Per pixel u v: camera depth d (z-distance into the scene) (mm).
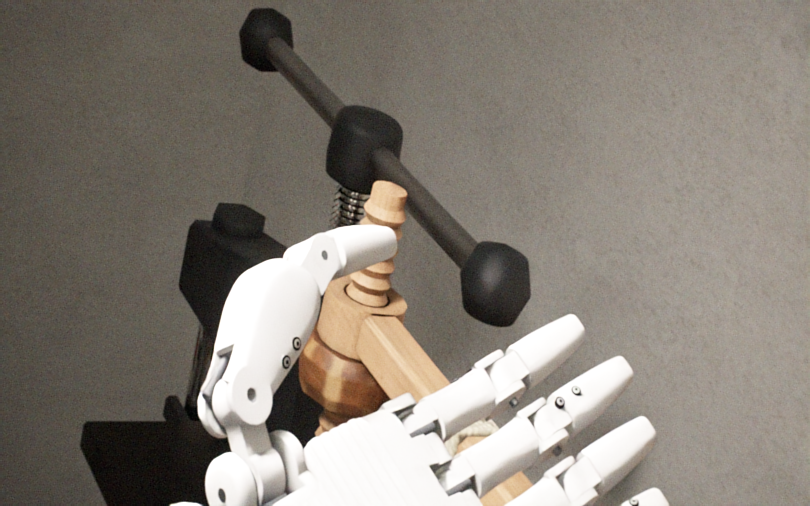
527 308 1633
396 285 1871
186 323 2296
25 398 2222
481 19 1733
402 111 1876
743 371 1351
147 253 2227
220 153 2224
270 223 2180
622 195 1504
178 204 2222
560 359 565
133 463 1430
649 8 1482
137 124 2152
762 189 1341
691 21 1429
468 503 513
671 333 1434
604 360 1518
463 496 514
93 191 2157
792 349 1303
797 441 1294
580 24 1575
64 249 2168
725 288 1375
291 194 2127
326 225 2034
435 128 1808
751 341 1345
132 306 2246
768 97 1339
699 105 1415
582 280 1553
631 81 1500
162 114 2163
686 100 1430
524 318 1637
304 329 489
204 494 1418
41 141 2099
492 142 1704
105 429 1466
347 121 1269
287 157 2142
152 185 2194
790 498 1298
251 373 473
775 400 1317
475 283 1099
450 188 1774
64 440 2273
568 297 1572
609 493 1503
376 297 832
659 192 1457
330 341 831
